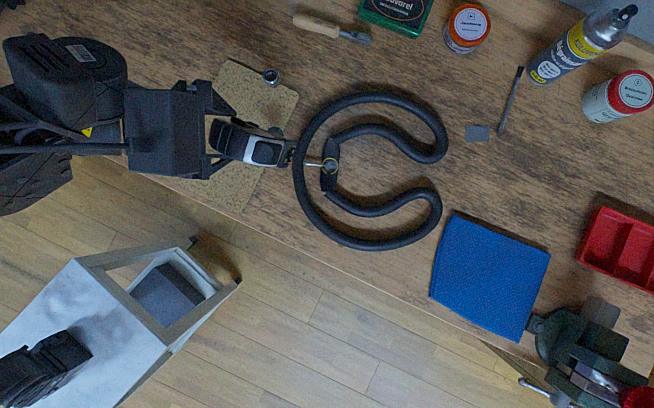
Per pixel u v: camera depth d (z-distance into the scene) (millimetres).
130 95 242
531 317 585
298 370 1432
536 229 598
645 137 604
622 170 602
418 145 603
